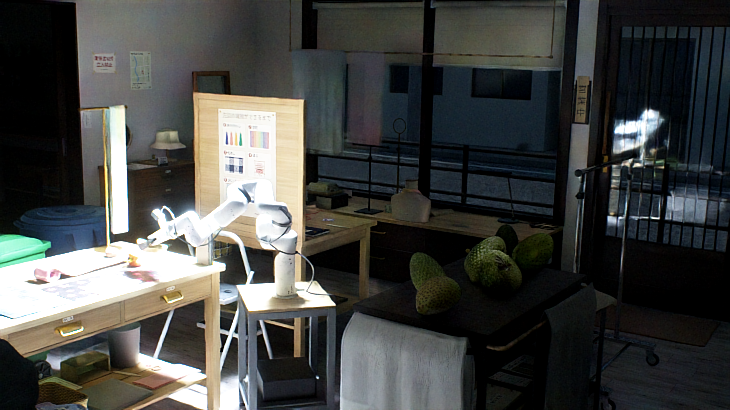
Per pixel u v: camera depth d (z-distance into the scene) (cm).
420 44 668.8
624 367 475.1
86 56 610.2
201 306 568.8
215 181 475.1
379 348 286.0
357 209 662.5
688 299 574.8
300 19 726.9
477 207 660.7
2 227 795.4
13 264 401.0
